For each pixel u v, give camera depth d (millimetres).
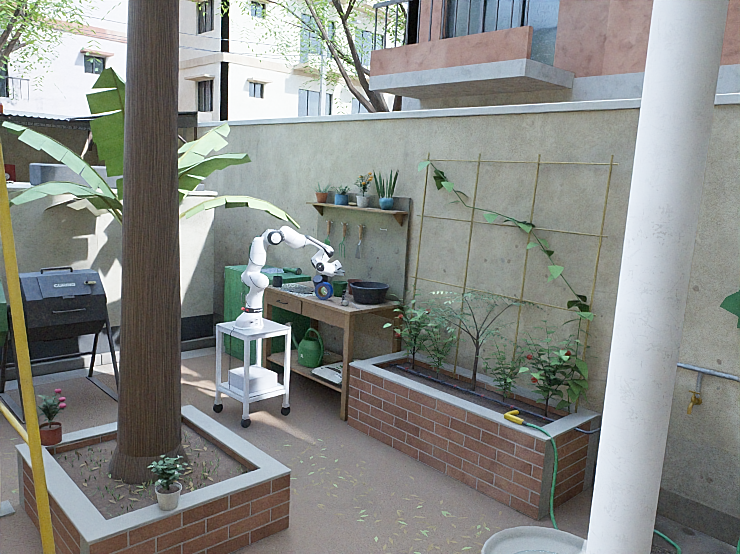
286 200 5710
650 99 809
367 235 4883
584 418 3489
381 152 4746
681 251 815
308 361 4897
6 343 4378
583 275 3598
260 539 2950
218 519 2762
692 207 807
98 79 3844
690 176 798
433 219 4412
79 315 4355
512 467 3344
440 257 4391
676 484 3298
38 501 2333
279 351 5365
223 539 2799
